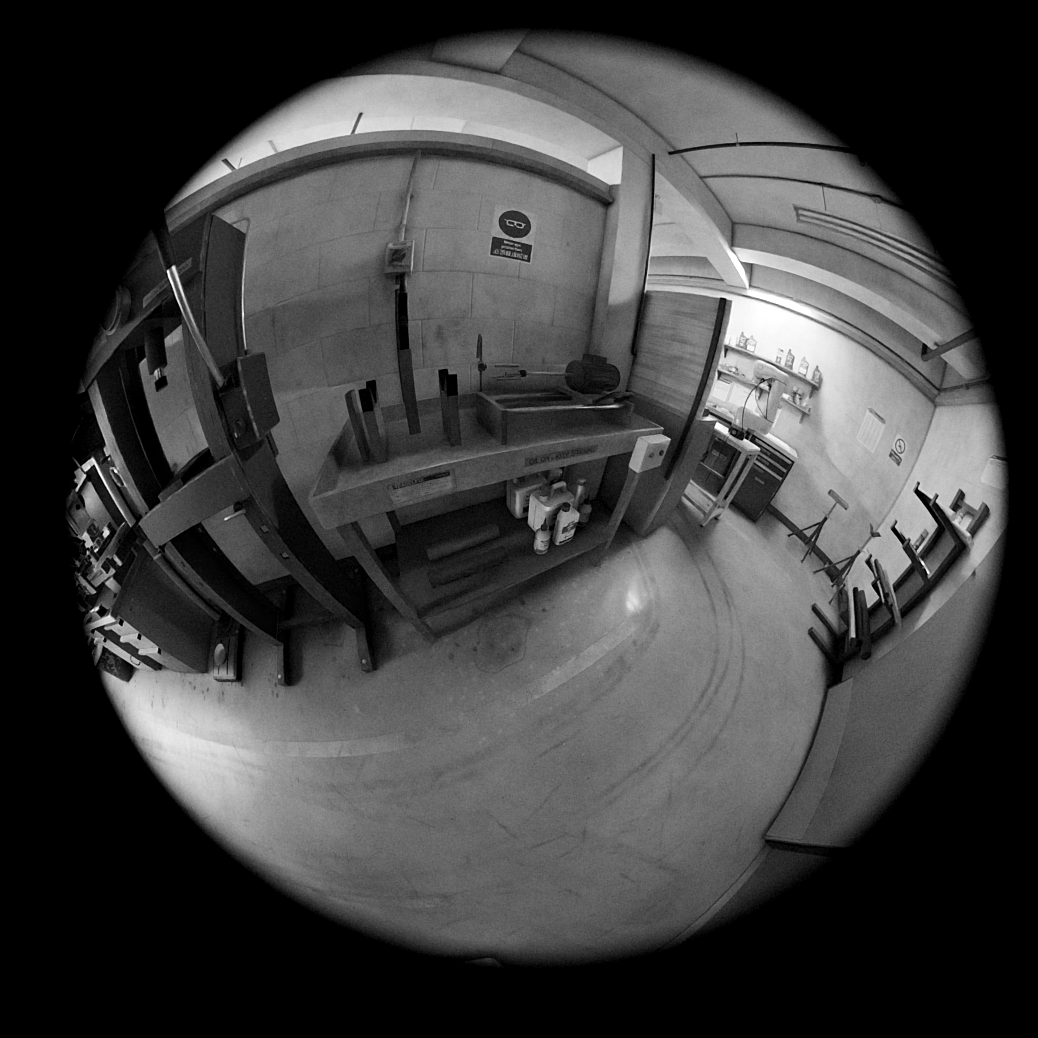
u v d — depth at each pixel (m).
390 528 1.090
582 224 0.565
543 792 0.384
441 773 0.400
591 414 0.990
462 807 0.287
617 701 0.707
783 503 1.782
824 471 1.214
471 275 0.596
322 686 0.517
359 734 0.422
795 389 1.276
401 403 0.745
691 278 1.743
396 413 0.755
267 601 0.561
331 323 0.442
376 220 0.258
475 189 0.312
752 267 0.967
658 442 0.695
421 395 0.813
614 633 0.973
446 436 0.670
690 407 0.970
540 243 0.594
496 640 0.915
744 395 1.920
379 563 0.502
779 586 1.129
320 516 0.316
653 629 0.984
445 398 0.548
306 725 0.322
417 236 0.389
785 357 1.258
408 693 0.647
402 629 0.873
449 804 0.287
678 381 0.976
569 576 1.234
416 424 0.658
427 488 0.423
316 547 0.602
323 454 0.693
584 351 1.065
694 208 0.457
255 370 0.212
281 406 0.476
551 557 1.005
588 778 0.431
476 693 0.711
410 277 0.496
